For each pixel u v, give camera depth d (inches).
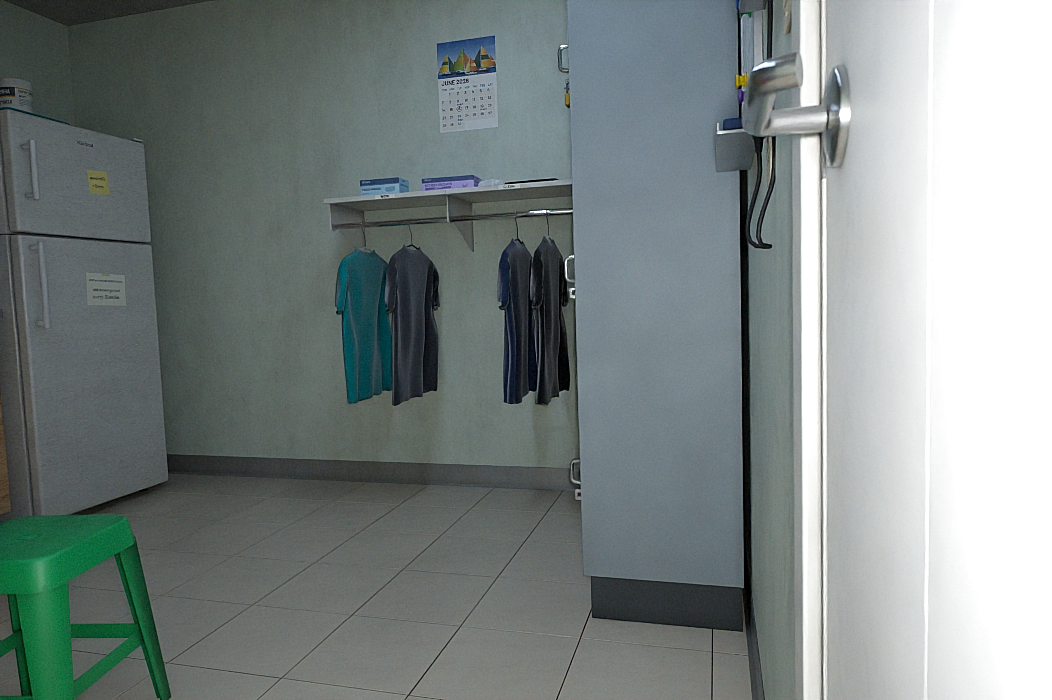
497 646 68.70
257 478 138.83
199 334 141.43
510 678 62.87
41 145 108.70
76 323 114.24
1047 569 7.13
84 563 52.65
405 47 124.63
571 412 121.74
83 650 70.74
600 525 72.81
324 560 93.30
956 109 9.60
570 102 70.14
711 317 68.11
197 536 104.85
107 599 83.04
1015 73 7.72
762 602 52.95
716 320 68.01
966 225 9.28
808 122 18.20
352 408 133.32
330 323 133.14
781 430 35.42
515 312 106.70
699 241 67.85
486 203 122.88
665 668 63.66
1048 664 7.13
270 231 135.08
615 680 61.96
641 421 70.78
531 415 123.76
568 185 106.99
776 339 37.60
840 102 17.09
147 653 59.34
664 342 69.52
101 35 142.07
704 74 66.50
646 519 71.44
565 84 72.21
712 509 69.56
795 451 23.85
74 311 113.91
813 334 21.58
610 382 71.32
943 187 10.19
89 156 117.04
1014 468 7.89
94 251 117.74
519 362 108.05
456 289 125.68
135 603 58.41
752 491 65.87
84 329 115.67
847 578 18.23
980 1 8.69
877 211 14.32
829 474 20.92
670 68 67.29
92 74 143.44
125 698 61.72
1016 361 7.80
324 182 131.10
